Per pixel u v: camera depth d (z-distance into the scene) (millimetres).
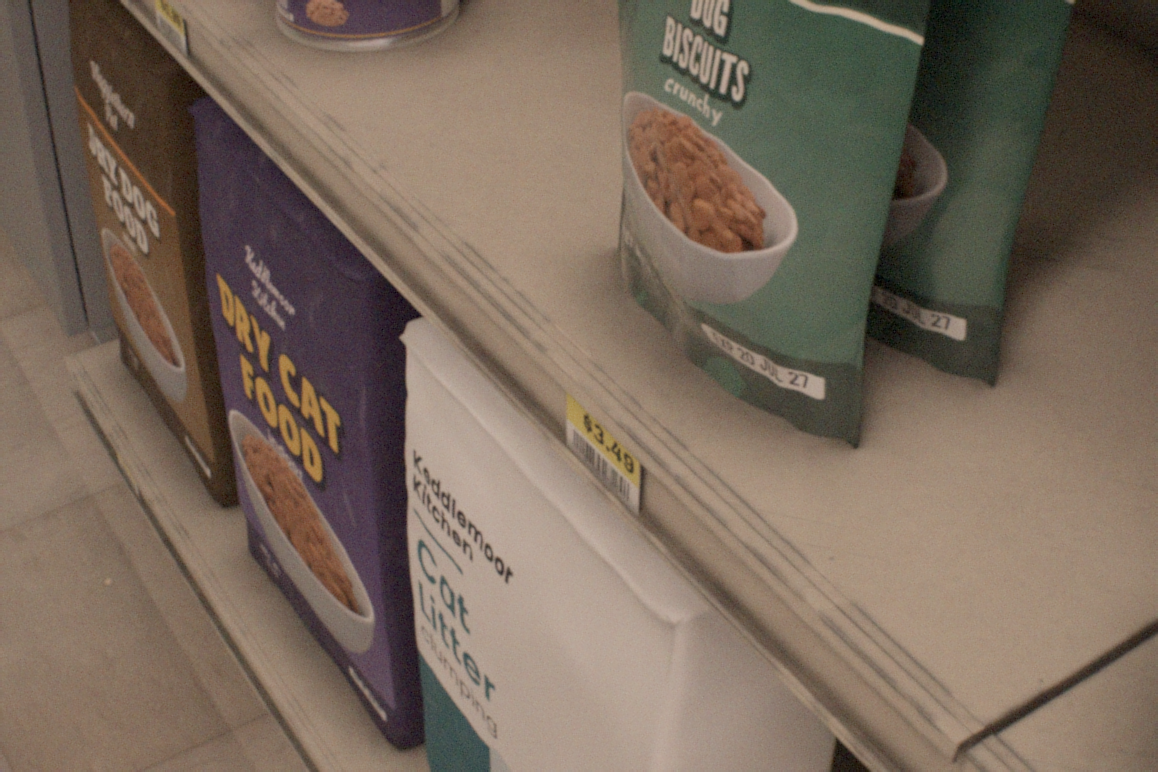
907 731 430
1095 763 394
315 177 685
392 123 655
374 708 965
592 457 537
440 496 736
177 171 965
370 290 760
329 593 952
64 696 1178
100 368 1260
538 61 701
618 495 530
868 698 442
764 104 448
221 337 968
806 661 465
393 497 838
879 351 534
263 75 690
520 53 707
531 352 543
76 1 1065
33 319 1570
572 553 643
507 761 773
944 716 408
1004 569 452
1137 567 452
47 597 1262
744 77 452
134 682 1193
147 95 968
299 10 706
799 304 474
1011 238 489
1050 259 580
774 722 649
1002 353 534
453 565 749
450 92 677
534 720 721
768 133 452
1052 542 460
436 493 739
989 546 459
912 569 452
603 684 646
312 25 706
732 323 494
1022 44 452
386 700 939
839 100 433
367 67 696
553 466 645
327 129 651
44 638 1226
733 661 613
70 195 1220
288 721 986
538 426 558
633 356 531
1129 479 483
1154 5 726
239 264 893
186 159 963
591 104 669
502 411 674
